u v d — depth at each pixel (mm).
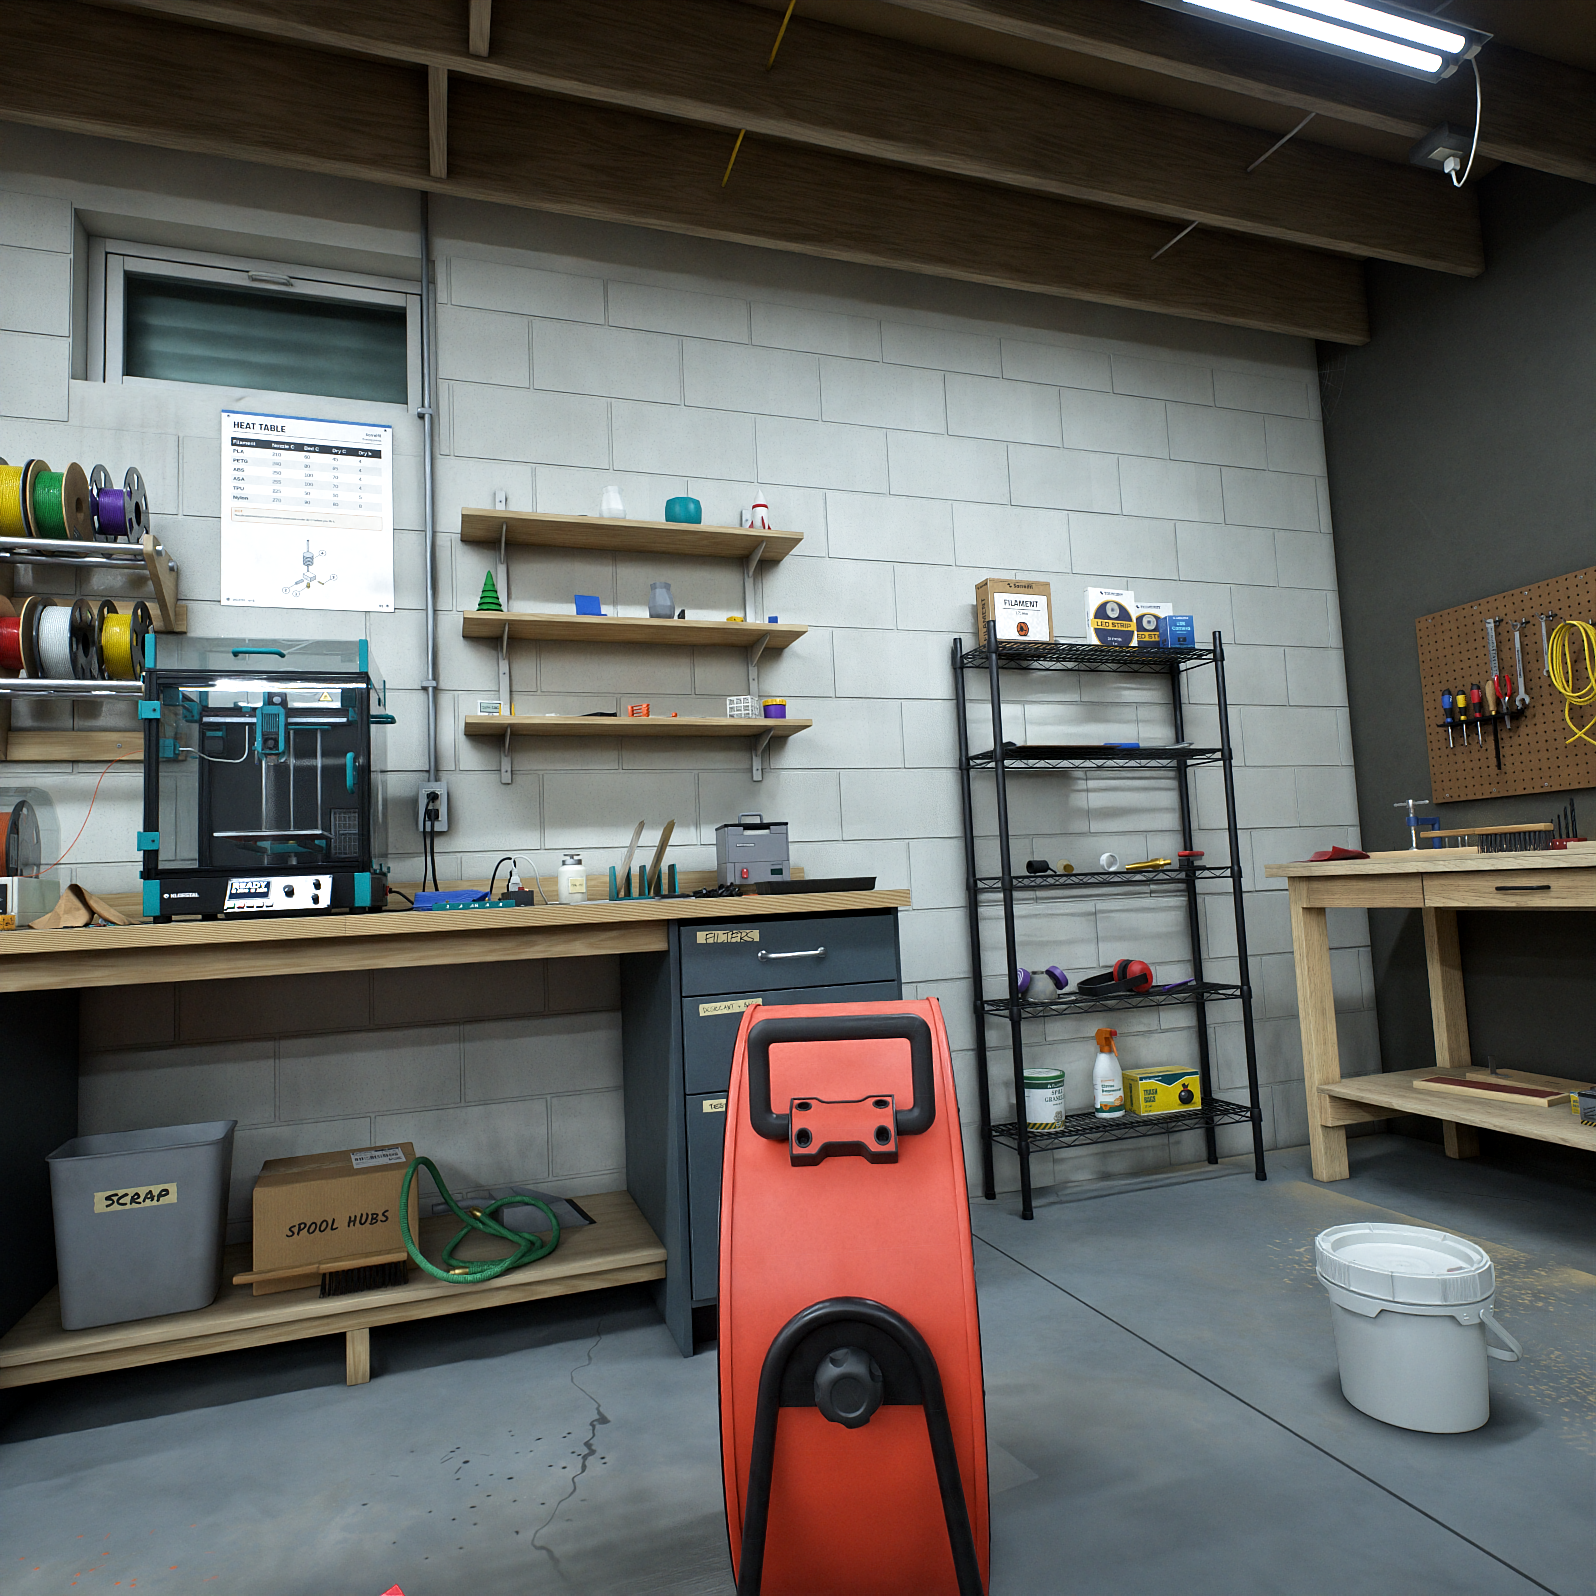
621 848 2718
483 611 2465
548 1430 1758
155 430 2456
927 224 2946
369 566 2576
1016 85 2592
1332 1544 1370
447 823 2580
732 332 2957
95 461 2406
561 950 2021
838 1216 974
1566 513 2876
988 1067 2995
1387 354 3409
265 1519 1537
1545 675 2913
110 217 2486
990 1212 2807
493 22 2169
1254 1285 2234
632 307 2867
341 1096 2445
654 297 2890
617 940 2058
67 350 2409
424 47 2117
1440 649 3217
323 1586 1379
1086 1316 2115
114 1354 1841
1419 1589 1278
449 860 2574
